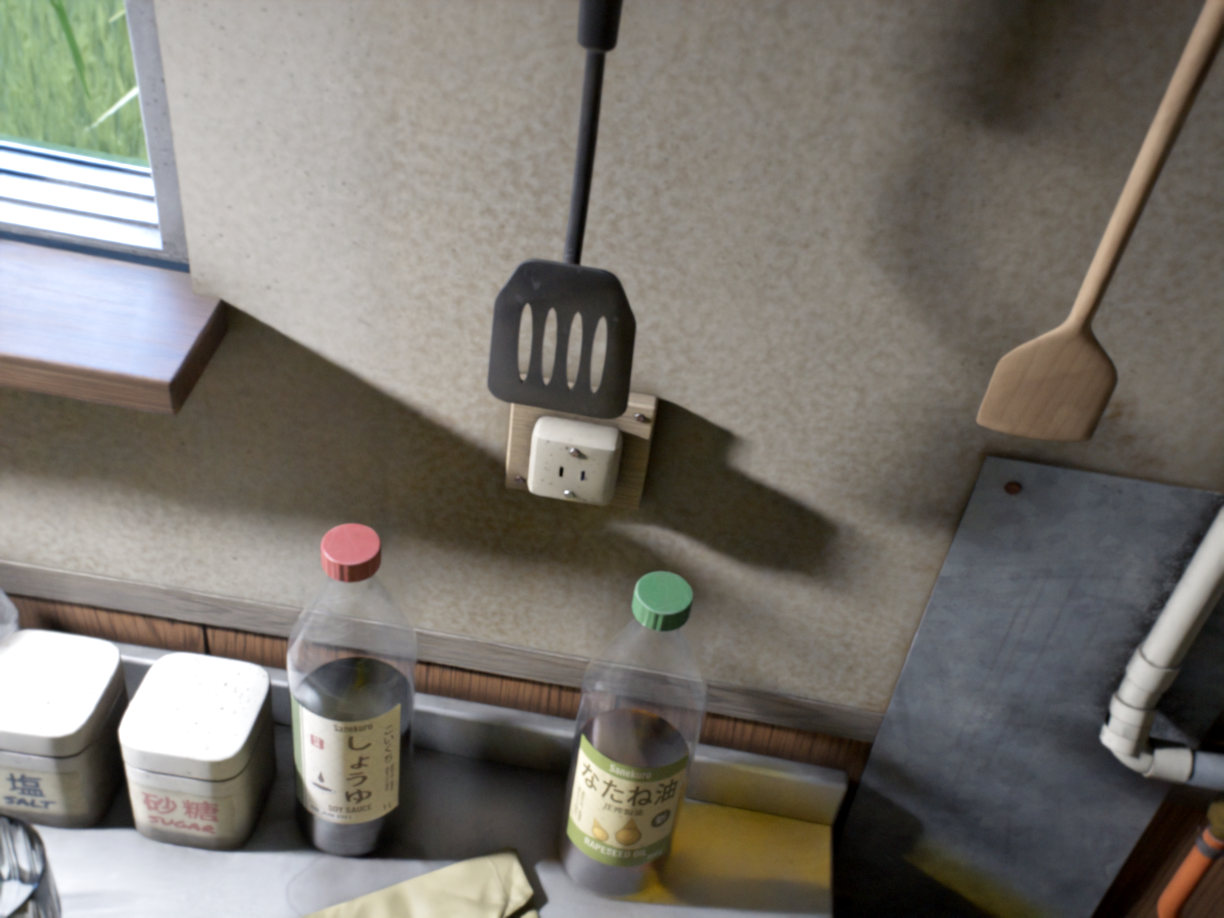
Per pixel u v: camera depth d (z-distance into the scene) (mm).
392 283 786
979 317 744
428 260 772
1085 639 885
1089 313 680
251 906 943
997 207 701
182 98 729
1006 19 640
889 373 776
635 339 720
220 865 963
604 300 704
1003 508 824
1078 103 661
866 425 803
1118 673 901
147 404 764
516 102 701
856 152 692
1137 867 1035
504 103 702
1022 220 704
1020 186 692
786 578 894
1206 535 806
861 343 765
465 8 673
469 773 1033
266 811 996
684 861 998
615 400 750
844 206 712
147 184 880
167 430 888
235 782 923
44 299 793
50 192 862
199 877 955
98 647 957
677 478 851
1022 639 894
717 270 748
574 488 821
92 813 968
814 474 833
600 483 816
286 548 945
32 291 797
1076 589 858
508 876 965
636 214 732
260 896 949
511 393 758
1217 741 932
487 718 1011
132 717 918
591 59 635
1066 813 1000
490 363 745
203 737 911
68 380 761
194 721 919
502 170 727
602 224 740
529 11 669
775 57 666
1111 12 633
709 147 701
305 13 688
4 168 870
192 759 901
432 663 1007
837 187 706
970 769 986
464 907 948
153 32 736
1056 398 720
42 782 938
